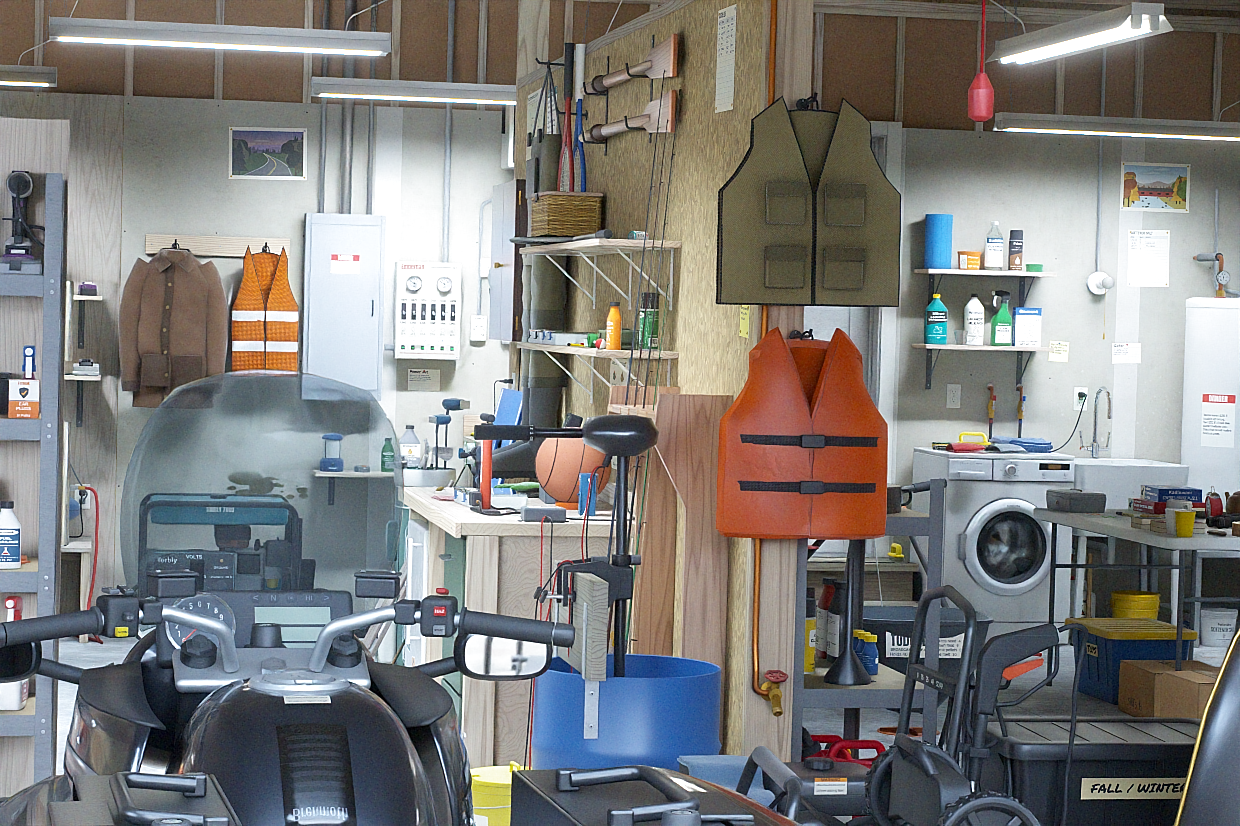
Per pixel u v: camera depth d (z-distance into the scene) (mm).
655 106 8102
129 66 12550
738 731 7106
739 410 6837
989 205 13348
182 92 12617
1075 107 13429
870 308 13364
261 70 12680
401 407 12848
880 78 13237
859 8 13185
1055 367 13445
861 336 13376
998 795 4279
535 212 9220
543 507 7899
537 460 8426
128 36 9811
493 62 12881
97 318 12569
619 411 7697
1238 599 10217
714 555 7245
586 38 12960
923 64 13275
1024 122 12379
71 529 12586
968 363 13361
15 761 6860
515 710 7918
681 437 7215
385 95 11813
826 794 5765
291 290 12631
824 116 6919
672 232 8049
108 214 12559
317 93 11758
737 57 7273
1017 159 13365
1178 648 10179
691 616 7240
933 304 13162
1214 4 13216
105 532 12615
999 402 13399
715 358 7458
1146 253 13508
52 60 12501
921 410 13326
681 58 7974
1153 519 10460
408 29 12800
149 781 2868
